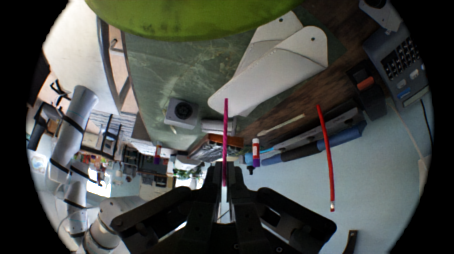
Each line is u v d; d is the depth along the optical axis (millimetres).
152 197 3782
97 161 1381
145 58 136
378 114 123
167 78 173
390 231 85
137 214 56
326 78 160
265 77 153
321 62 118
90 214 1943
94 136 2804
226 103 129
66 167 259
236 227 55
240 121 298
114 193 3244
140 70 153
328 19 83
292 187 426
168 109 206
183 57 142
